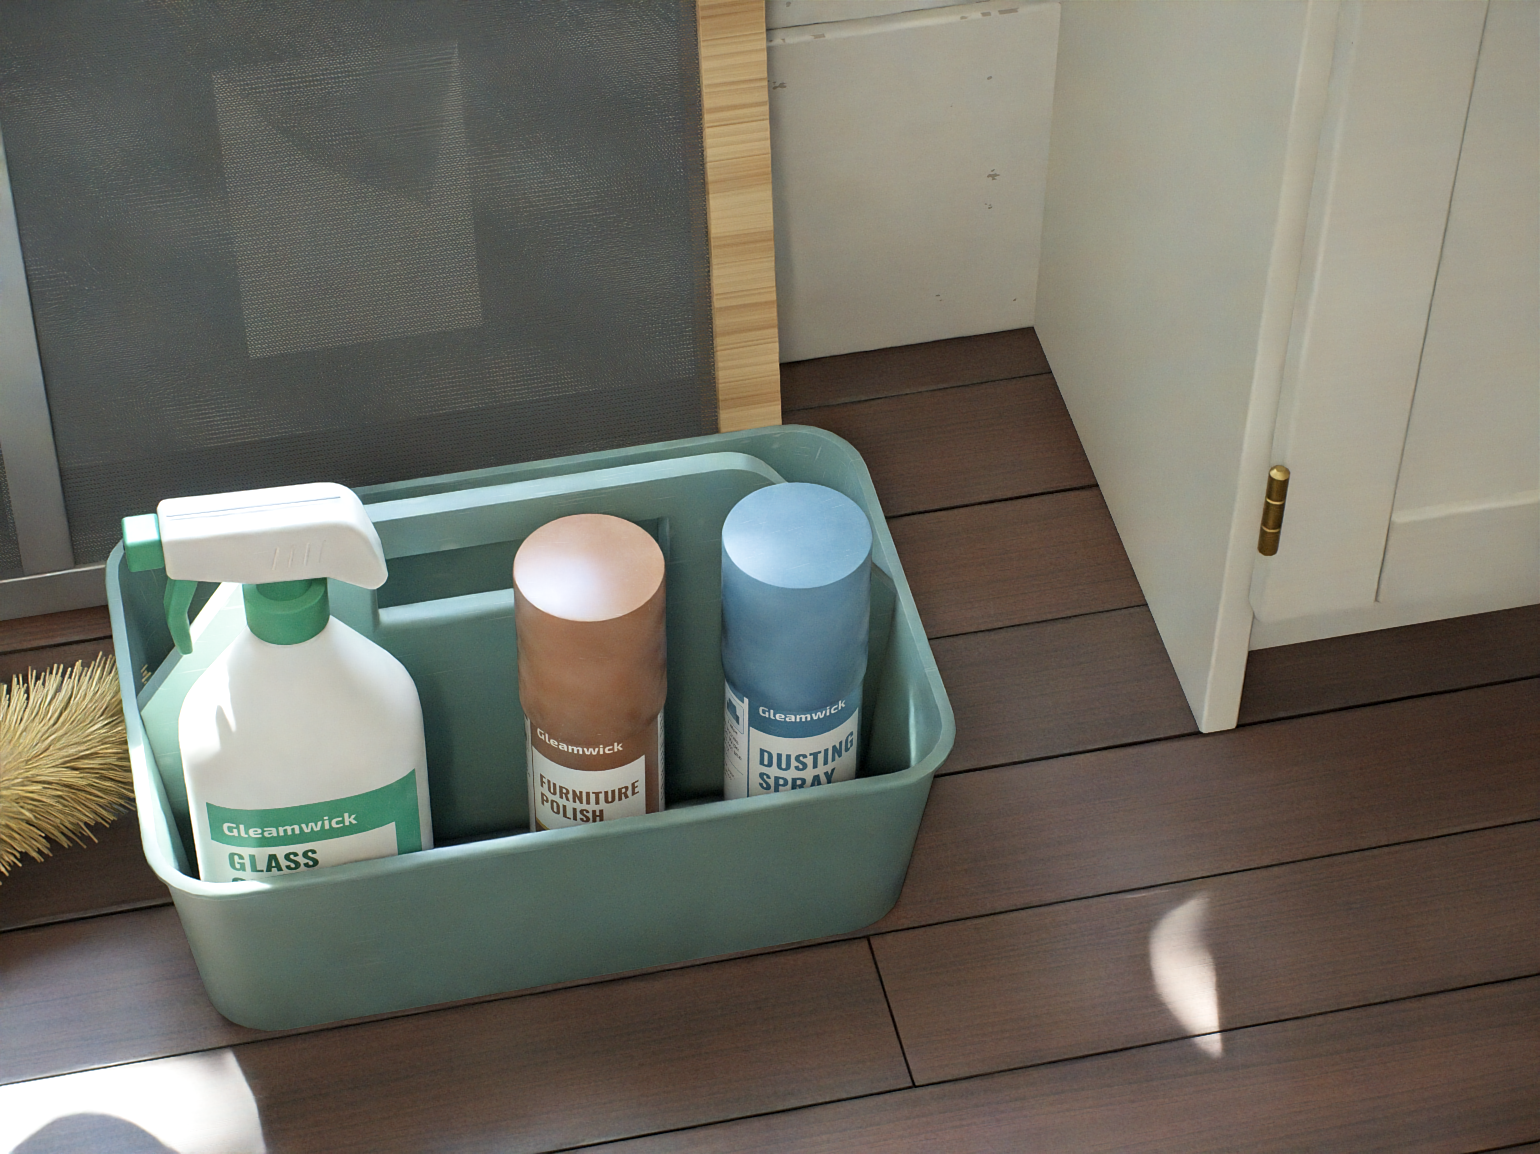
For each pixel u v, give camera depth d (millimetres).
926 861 1640
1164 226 1624
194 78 1608
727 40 1647
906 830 1561
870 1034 1573
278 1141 1531
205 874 1518
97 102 1603
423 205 1665
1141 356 1693
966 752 1685
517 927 1544
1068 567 1768
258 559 1397
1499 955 1608
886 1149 1533
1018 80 1764
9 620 1734
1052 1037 1574
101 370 1674
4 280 1635
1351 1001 1589
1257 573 1605
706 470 1511
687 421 1787
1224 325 1559
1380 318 1493
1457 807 1667
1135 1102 1551
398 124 1640
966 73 1753
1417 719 1703
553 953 1567
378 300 1687
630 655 1459
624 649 1454
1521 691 1716
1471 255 1488
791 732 1515
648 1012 1580
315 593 1422
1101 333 1756
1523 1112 1550
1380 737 1695
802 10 1712
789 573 1457
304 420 1711
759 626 1473
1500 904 1628
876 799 1530
